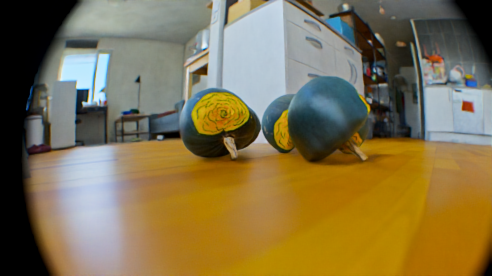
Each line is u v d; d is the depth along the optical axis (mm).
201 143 474
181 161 489
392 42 4384
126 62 3921
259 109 1262
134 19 3095
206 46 1795
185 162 471
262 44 1195
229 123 473
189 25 3919
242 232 131
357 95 363
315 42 1297
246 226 141
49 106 2678
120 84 3917
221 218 154
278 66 1129
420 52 3080
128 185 244
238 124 484
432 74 2634
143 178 291
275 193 221
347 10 2451
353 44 1724
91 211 141
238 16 1366
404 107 6289
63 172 315
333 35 1477
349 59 1685
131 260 87
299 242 117
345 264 91
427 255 82
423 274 69
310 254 103
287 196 210
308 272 88
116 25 3076
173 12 3237
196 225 139
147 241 109
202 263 94
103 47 3409
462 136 2409
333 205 178
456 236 91
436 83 2613
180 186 248
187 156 604
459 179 230
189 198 201
